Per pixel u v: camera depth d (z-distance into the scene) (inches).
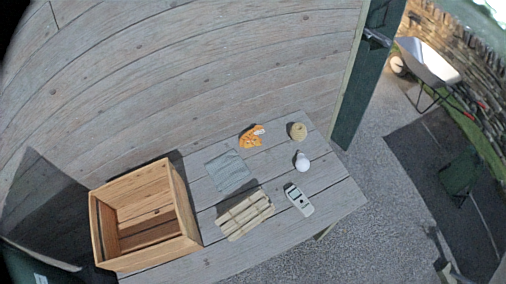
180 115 31.48
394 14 35.39
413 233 63.40
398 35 120.21
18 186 16.34
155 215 32.16
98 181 30.52
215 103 33.45
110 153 28.32
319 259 59.63
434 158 78.99
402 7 32.85
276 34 28.52
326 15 29.10
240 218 29.23
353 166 75.50
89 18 12.76
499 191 70.13
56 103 16.31
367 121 86.33
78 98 18.58
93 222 23.46
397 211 67.41
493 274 51.45
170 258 28.38
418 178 73.99
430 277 55.18
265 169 37.85
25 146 14.95
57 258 36.59
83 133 22.51
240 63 29.86
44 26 8.54
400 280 55.61
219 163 37.51
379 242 62.18
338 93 47.69
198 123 34.84
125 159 31.24
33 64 10.17
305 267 58.37
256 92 36.05
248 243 31.52
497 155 82.76
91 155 25.96
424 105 94.92
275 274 57.08
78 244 39.03
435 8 86.21
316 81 41.02
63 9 9.32
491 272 52.14
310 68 37.38
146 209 32.51
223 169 36.99
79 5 10.65
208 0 19.88
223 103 34.32
